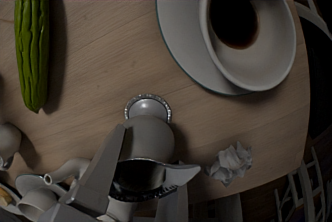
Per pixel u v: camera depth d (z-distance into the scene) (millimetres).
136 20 170
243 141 186
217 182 238
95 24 189
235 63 122
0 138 299
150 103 212
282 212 904
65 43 214
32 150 354
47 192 384
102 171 129
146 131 164
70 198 110
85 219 98
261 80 98
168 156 160
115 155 141
